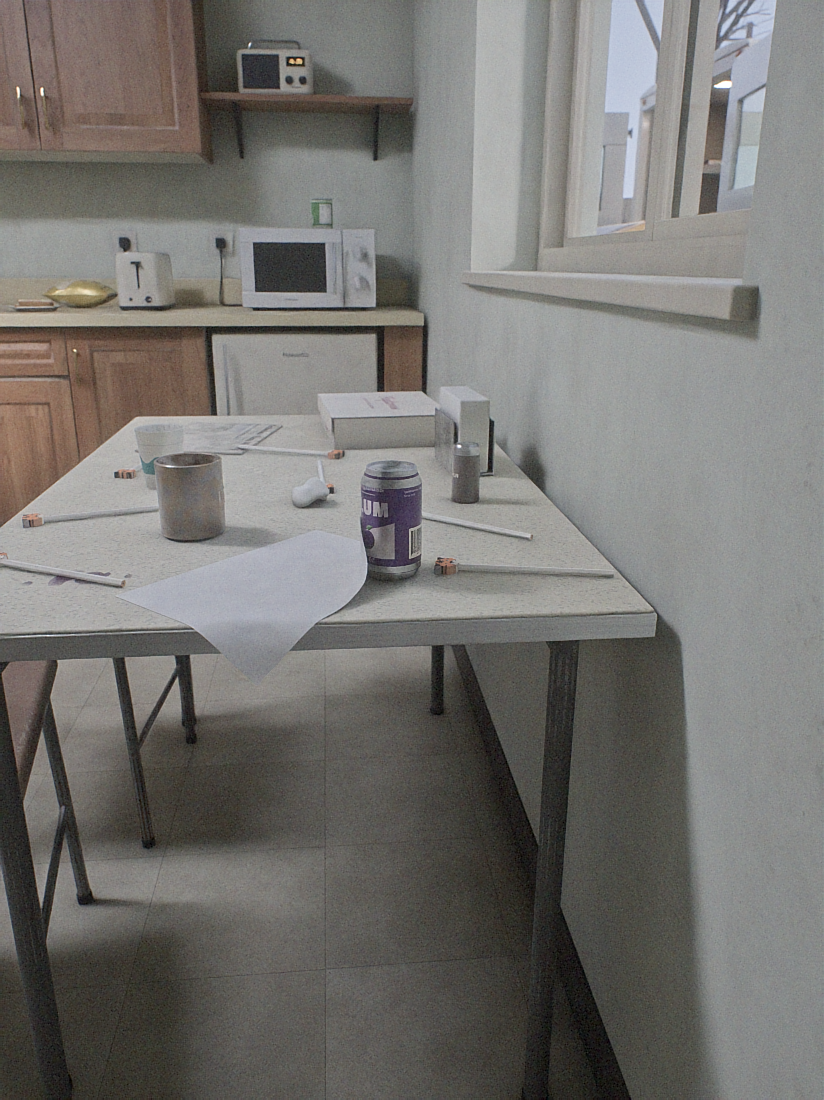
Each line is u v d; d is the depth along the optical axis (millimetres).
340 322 2838
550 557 1007
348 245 2918
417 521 917
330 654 2464
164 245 3282
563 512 1278
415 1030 1256
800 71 616
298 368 2899
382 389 3085
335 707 2170
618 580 934
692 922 848
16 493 2950
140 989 1324
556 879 1018
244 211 3272
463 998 1311
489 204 1988
